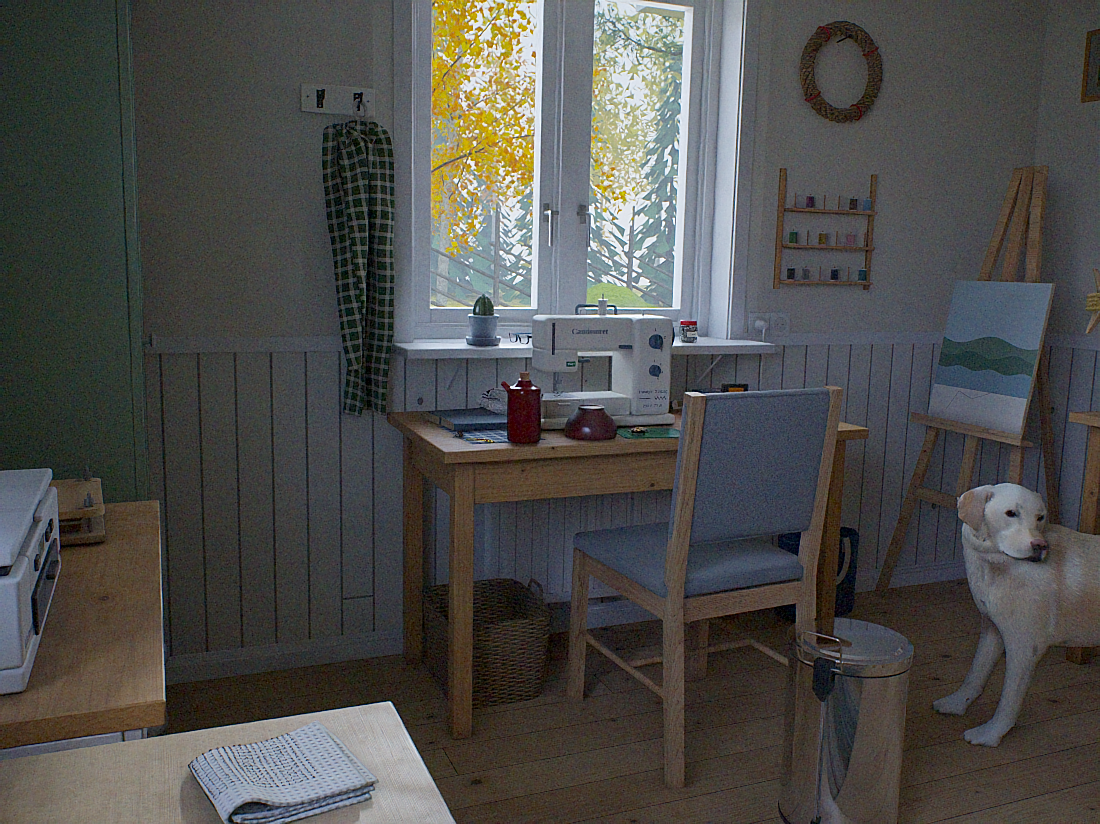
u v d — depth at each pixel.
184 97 2.505
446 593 2.846
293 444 2.741
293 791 0.769
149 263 2.531
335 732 0.892
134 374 1.781
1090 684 2.841
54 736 0.941
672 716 2.203
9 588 0.961
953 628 3.260
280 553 2.772
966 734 2.477
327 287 2.713
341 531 2.830
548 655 2.958
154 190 2.510
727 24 3.160
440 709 2.587
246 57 2.547
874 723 1.966
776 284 3.263
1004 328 3.172
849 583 3.337
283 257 2.656
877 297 3.447
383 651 2.919
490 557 2.933
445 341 2.893
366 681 2.747
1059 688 2.809
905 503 3.500
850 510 3.543
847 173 3.321
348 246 2.614
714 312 3.294
